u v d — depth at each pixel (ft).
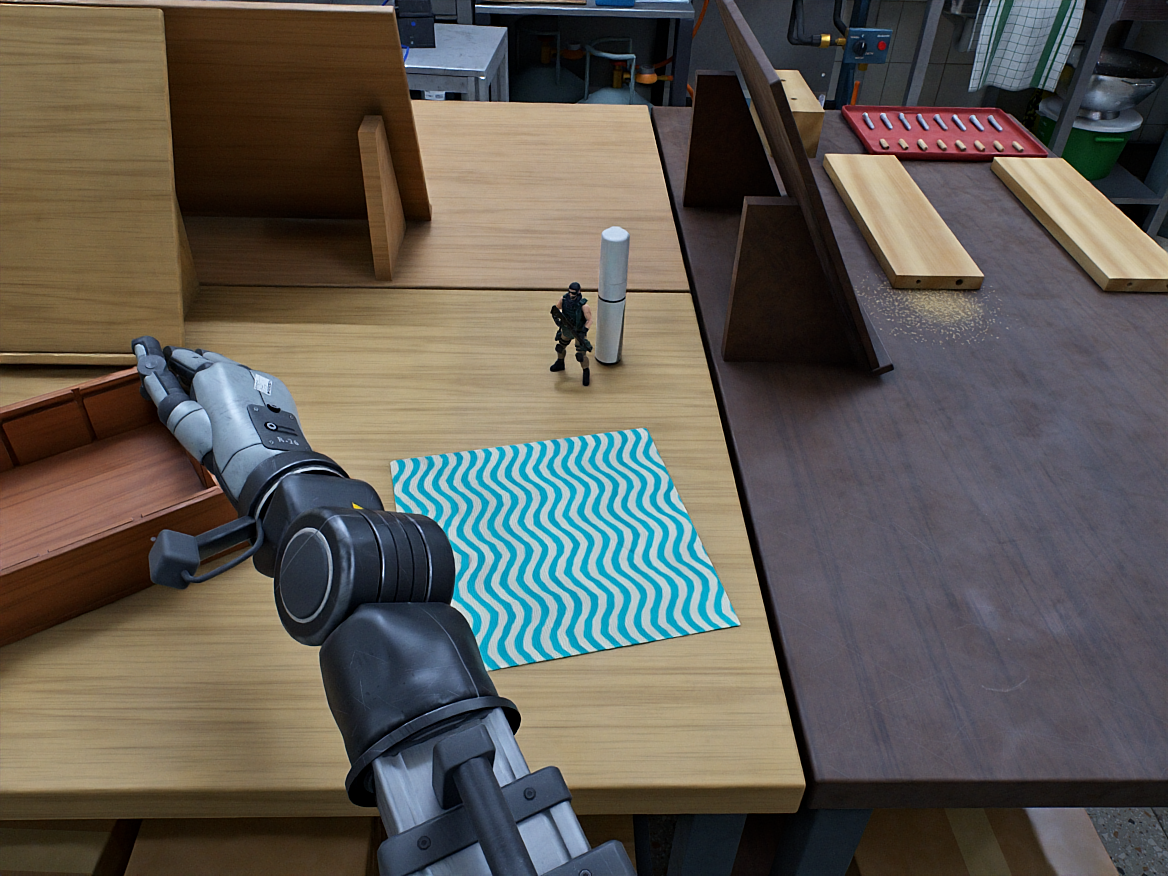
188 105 3.244
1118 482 2.704
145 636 2.160
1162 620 2.296
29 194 2.867
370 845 3.288
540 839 1.206
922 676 2.140
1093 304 3.515
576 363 3.098
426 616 1.437
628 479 2.640
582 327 2.867
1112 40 10.661
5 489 2.503
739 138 3.894
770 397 2.981
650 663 2.144
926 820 3.600
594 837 3.841
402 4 6.923
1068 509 2.605
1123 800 1.997
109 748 1.933
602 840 3.832
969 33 9.674
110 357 2.929
